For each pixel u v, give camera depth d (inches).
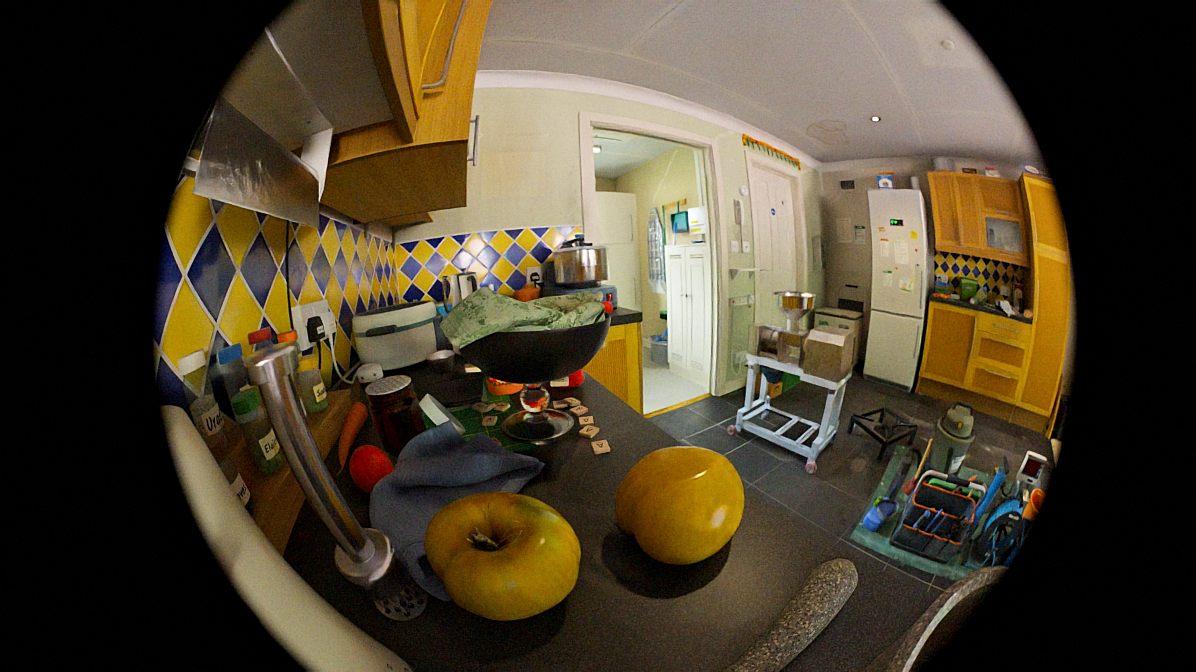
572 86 58.74
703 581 6.14
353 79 6.39
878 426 55.94
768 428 73.47
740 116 76.97
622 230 147.26
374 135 12.13
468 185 54.85
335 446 11.34
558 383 13.34
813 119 66.99
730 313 93.38
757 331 69.09
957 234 48.83
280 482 5.14
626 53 47.37
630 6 30.80
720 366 94.69
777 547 6.72
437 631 3.78
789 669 2.39
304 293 15.58
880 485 39.90
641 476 7.71
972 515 12.73
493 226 59.17
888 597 2.90
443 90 13.49
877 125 54.31
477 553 4.75
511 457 10.69
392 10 3.37
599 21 35.33
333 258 21.64
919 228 59.61
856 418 59.53
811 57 36.10
